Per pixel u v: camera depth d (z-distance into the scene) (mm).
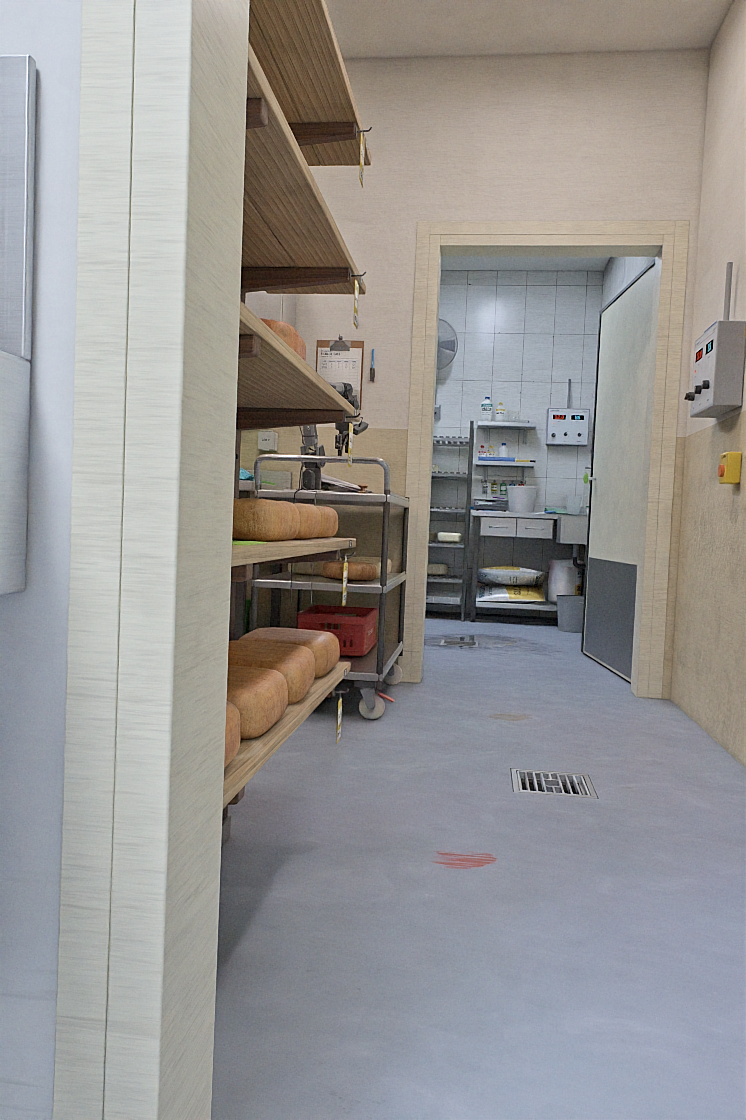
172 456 715
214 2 750
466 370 7144
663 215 3813
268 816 2142
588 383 7027
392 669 3929
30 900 753
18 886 753
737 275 3150
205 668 809
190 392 733
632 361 4411
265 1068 1167
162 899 732
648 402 3958
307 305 4024
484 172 3901
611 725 3313
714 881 1861
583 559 7008
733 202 3256
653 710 3630
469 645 5530
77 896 741
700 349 3231
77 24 716
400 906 1671
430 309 3949
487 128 3892
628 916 1673
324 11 1457
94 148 713
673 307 3817
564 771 2653
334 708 3403
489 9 3541
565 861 1934
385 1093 1127
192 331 731
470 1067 1188
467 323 7127
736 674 2926
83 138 713
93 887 739
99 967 741
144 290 712
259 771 2517
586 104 3835
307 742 2867
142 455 718
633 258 5523
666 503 3854
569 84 3841
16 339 719
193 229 722
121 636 727
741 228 3132
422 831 2082
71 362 729
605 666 4688
